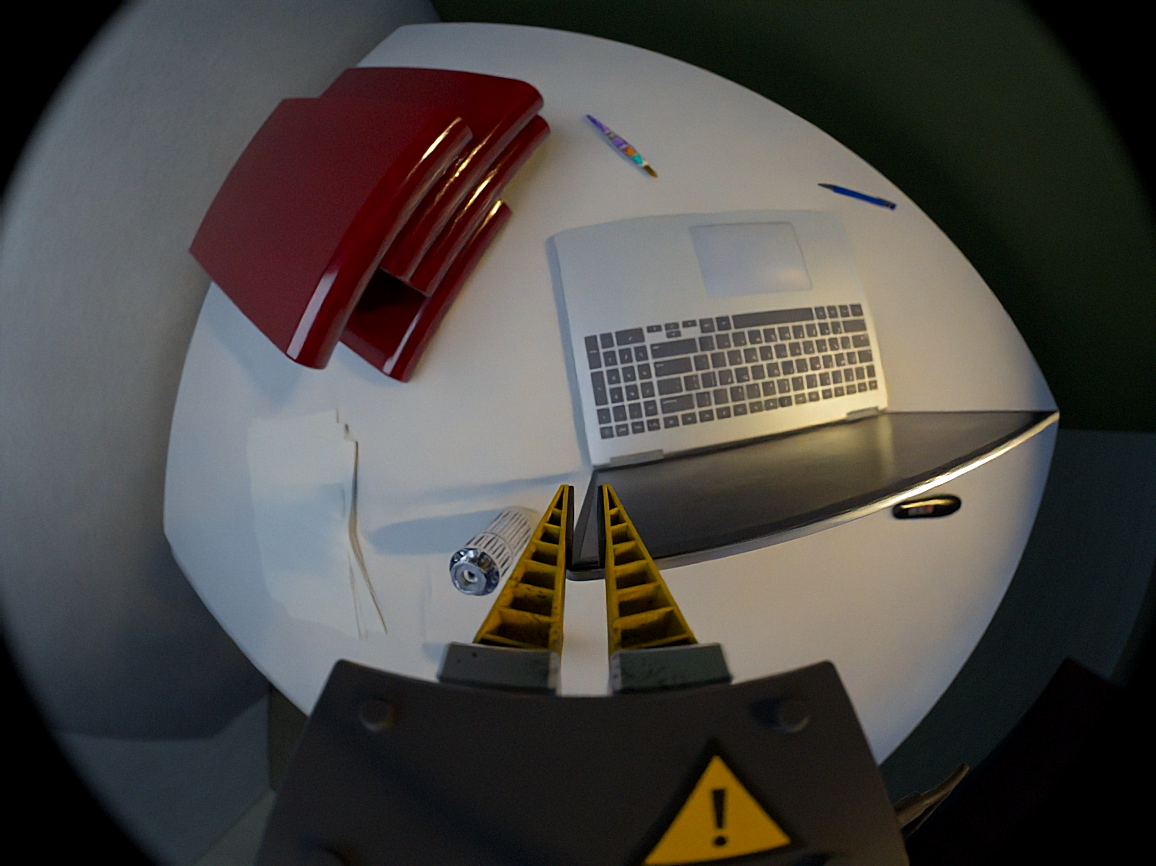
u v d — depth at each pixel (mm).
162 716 383
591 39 367
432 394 387
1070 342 228
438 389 387
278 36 232
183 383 442
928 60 144
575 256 362
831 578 350
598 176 370
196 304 463
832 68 286
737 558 361
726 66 413
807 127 343
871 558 344
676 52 434
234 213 219
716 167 357
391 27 418
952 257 323
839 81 301
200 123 235
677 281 354
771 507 143
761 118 349
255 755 1150
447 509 387
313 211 207
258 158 218
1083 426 262
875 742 331
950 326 328
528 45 376
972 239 346
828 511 117
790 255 342
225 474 426
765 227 344
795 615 354
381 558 396
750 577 359
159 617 490
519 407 379
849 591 347
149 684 370
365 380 395
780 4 224
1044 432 295
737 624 360
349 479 389
